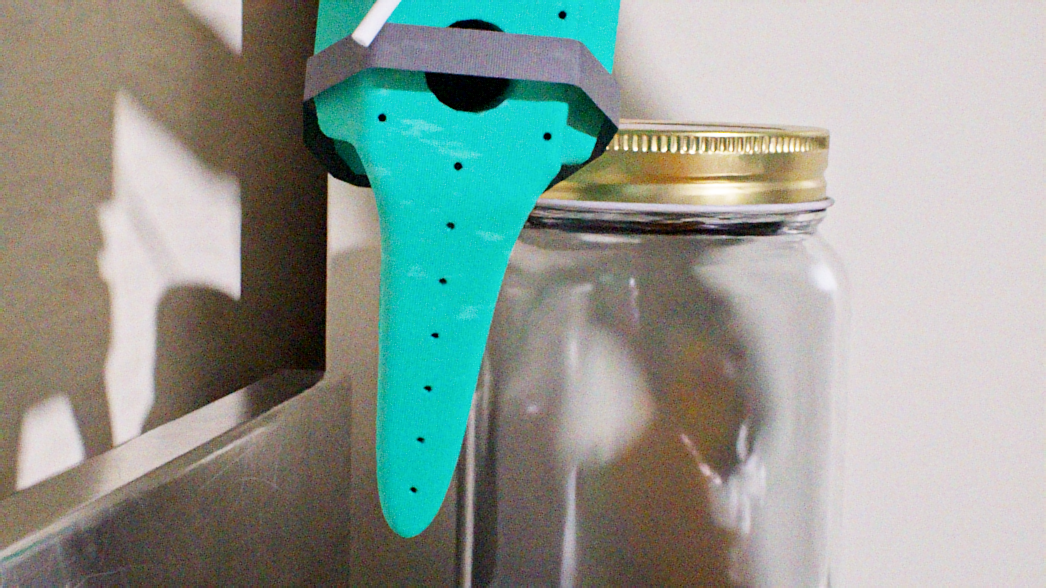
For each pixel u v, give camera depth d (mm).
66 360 487
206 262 581
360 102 318
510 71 311
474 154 318
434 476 343
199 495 418
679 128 446
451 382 334
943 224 539
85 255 496
